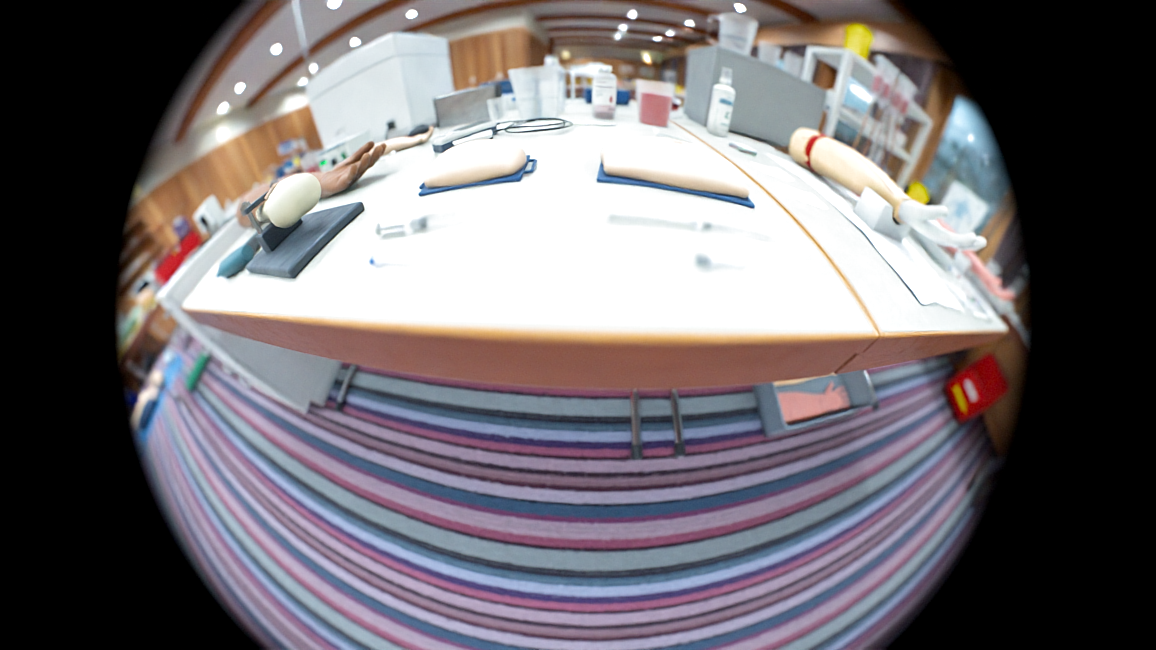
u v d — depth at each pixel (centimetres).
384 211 23.4
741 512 56.8
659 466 70.6
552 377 16.6
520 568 50.5
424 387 88.0
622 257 16.2
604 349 13.3
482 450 74.5
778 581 37.5
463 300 14.0
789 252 17.5
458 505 62.0
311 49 137.0
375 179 33.8
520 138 39.4
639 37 563.2
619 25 439.1
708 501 61.2
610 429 79.4
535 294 14.2
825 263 16.9
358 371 90.6
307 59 42.8
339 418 75.7
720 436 74.8
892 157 106.3
